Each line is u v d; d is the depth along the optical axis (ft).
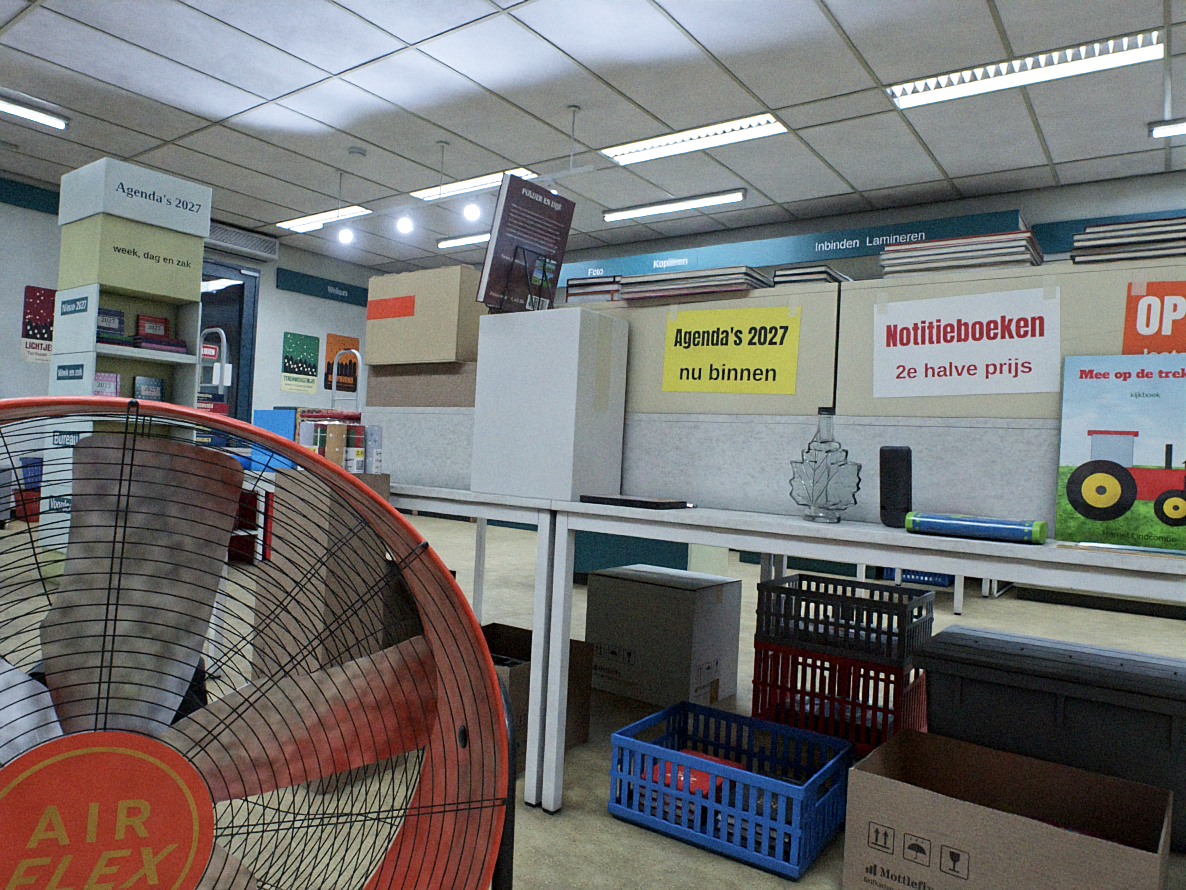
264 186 20.004
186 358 12.577
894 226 17.867
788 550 4.339
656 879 4.482
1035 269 4.231
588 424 5.350
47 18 12.134
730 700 7.950
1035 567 3.637
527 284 5.829
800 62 12.468
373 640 5.915
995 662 5.640
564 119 15.108
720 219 20.905
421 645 2.506
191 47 12.911
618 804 5.198
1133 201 16.294
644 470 5.608
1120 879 3.582
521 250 5.692
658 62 12.720
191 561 2.317
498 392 5.634
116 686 2.174
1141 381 3.896
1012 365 4.277
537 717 5.315
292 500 5.830
